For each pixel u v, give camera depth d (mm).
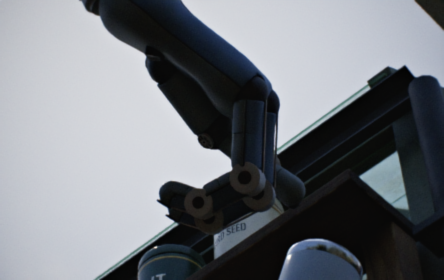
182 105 1040
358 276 1146
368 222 1400
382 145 1651
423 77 1491
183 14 977
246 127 952
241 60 962
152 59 1007
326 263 1127
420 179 1514
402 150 1576
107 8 980
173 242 1773
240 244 1440
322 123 1633
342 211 1387
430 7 1910
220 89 960
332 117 1625
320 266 1125
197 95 1034
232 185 947
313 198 1384
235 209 981
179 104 1040
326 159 1594
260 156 955
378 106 1601
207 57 960
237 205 981
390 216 1394
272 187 977
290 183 1047
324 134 1638
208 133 1046
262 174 958
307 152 1656
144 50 1020
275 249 1427
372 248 1390
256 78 961
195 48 963
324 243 1142
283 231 1407
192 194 954
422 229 1313
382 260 1365
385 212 1390
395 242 1368
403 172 1547
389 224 1393
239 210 982
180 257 1613
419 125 1438
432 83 1482
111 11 977
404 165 1554
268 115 989
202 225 979
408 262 1361
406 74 1572
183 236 1765
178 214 986
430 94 1465
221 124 1046
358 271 1147
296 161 1666
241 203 980
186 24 971
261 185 955
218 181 953
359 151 1657
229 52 962
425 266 1412
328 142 1640
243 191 944
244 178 945
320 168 1610
